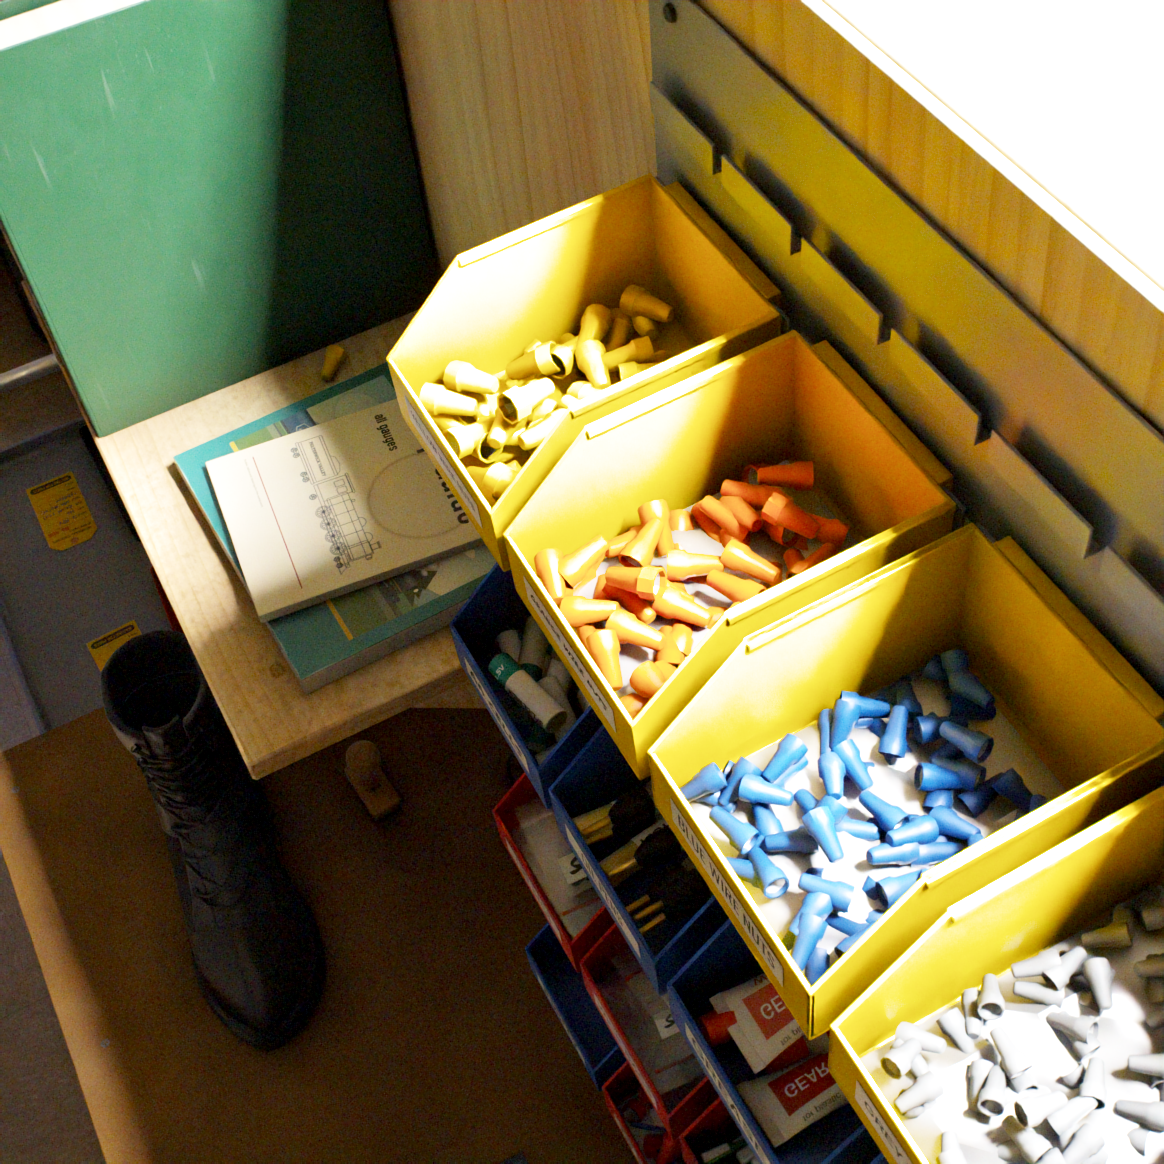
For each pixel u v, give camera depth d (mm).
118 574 1926
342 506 1036
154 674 1392
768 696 582
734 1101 696
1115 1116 496
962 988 537
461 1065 1354
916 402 594
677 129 666
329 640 981
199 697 1307
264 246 1078
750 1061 712
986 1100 498
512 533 638
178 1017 1399
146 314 1070
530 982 1395
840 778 570
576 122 798
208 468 1066
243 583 1026
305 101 1017
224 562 1046
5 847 1518
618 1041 934
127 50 938
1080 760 573
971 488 583
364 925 1441
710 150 646
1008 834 497
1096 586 534
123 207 1007
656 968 734
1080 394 496
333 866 1480
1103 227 469
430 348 711
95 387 1091
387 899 1455
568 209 696
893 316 582
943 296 545
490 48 869
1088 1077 496
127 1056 1381
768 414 664
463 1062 1356
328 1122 1332
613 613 620
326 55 1002
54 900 1479
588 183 819
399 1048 1367
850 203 576
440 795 1518
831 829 548
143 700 1399
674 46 654
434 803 1513
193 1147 1328
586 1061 1112
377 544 1014
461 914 1440
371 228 1110
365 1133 1324
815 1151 706
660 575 619
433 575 1006
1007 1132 492
